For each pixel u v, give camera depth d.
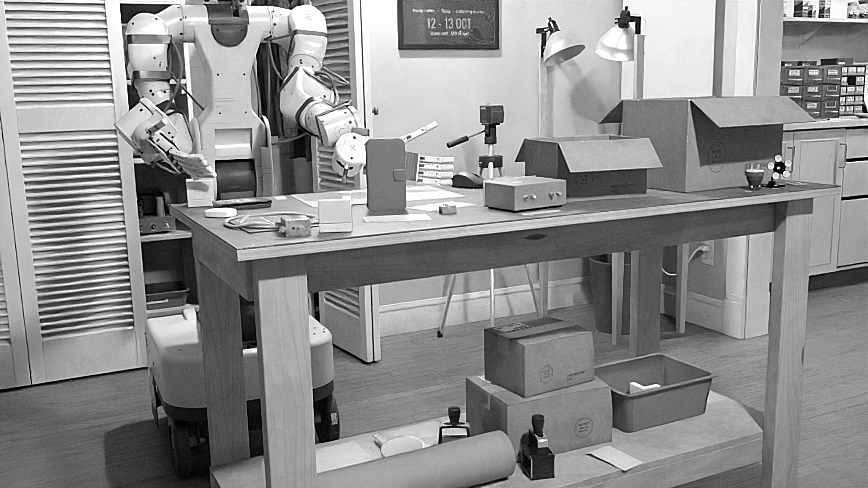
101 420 2.935
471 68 3.858
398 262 1.597
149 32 2.250
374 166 1.739
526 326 2.106
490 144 3.499
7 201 3.135
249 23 2.376
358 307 3.483
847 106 4.822
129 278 3.377
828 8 4.590
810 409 2.887
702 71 3.684
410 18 3.678
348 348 3.586
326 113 2.057
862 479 2.375
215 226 1.604
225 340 1.968
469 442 1.854
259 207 1.840
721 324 3.787
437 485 1.783
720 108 1.900
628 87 4.130
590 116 4.195
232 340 1.975
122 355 3.410
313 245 1.433
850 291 4.472
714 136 1.955
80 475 2.513
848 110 4.819
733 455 2.095
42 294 3.243
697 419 2.212
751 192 1.914
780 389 2.077
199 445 2.489
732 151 1.995
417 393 3.124
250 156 2.481
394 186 1.753
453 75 3.823
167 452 2.660
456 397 3.075
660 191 1.969
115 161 3.300
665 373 2.390
